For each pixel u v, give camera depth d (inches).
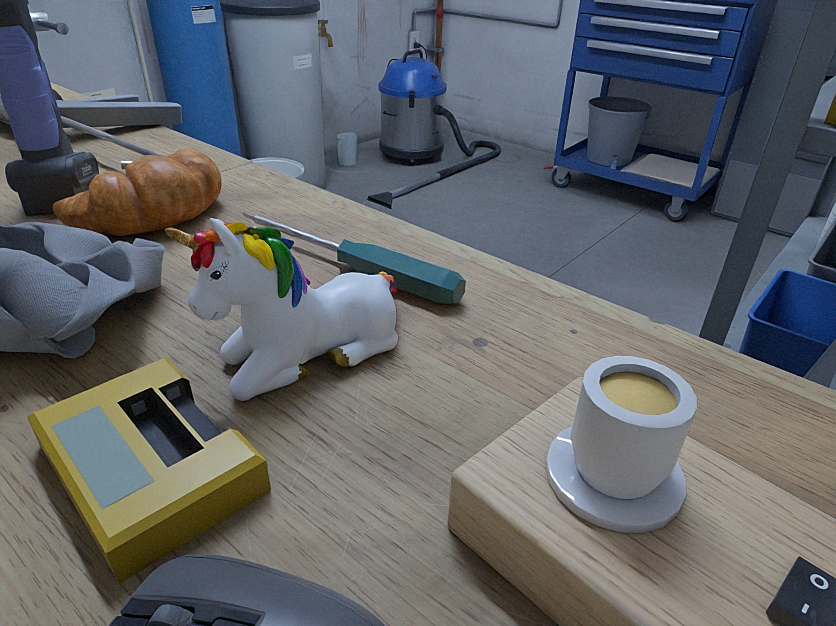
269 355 12.05
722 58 89.56
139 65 76.92
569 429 9.65
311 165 107.24
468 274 16.92
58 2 64.38
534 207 109.58
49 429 10.30
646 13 93.36
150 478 9.47
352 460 11.04
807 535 8.32
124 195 17.30
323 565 9.25
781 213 100.80
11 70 17.40
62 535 9.56
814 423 12.21
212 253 10.93
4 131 26.34
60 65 67.04
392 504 10.24
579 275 88.99
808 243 53.41
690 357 13.96
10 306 12.08
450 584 9.05
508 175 122.88
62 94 31.73
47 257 16.29
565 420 10.10
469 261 17.56
